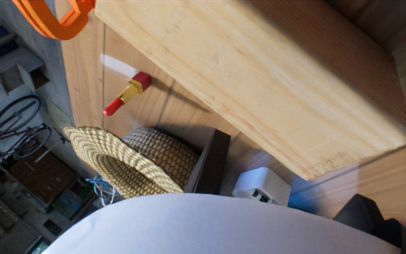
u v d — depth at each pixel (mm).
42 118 4027
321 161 153
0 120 3155
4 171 4881
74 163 4945
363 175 268
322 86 123
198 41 143
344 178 285
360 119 123
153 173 300
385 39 179
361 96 118
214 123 341
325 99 126
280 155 167
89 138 333
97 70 414
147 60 330
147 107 404
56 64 2420
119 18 164
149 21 152
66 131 376
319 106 130
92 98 495
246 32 126
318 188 320
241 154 355
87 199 5612
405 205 265
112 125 527
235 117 166
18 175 4882
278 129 154
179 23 142
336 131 135
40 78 2747
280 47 122
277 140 160
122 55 352
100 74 417
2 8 2306
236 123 169
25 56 2488
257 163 350
